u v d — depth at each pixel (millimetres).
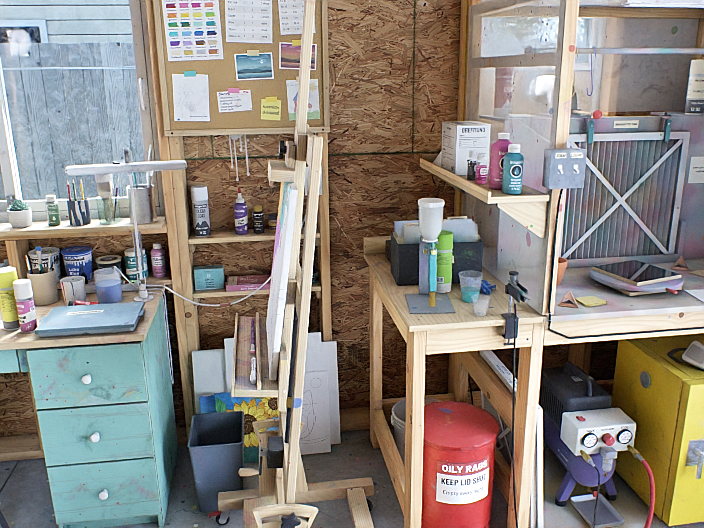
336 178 2711
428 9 2575
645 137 2307
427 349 1922
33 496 2466
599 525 2247
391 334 2954
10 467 2651
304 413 2704
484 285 2128
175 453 2674
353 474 2587
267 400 2657
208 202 2658
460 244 2193
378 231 2805
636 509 2356
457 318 1918
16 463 2681
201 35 2331
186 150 2586
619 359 2486
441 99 2685
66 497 2183
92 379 2079
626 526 2268
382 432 2538
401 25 2576
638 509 2355
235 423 2519
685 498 2207
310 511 1768
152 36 2320
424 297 2089
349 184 2727
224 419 2508
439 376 3054
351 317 2900
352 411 2996
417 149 2729
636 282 2067
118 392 2105
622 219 2400
